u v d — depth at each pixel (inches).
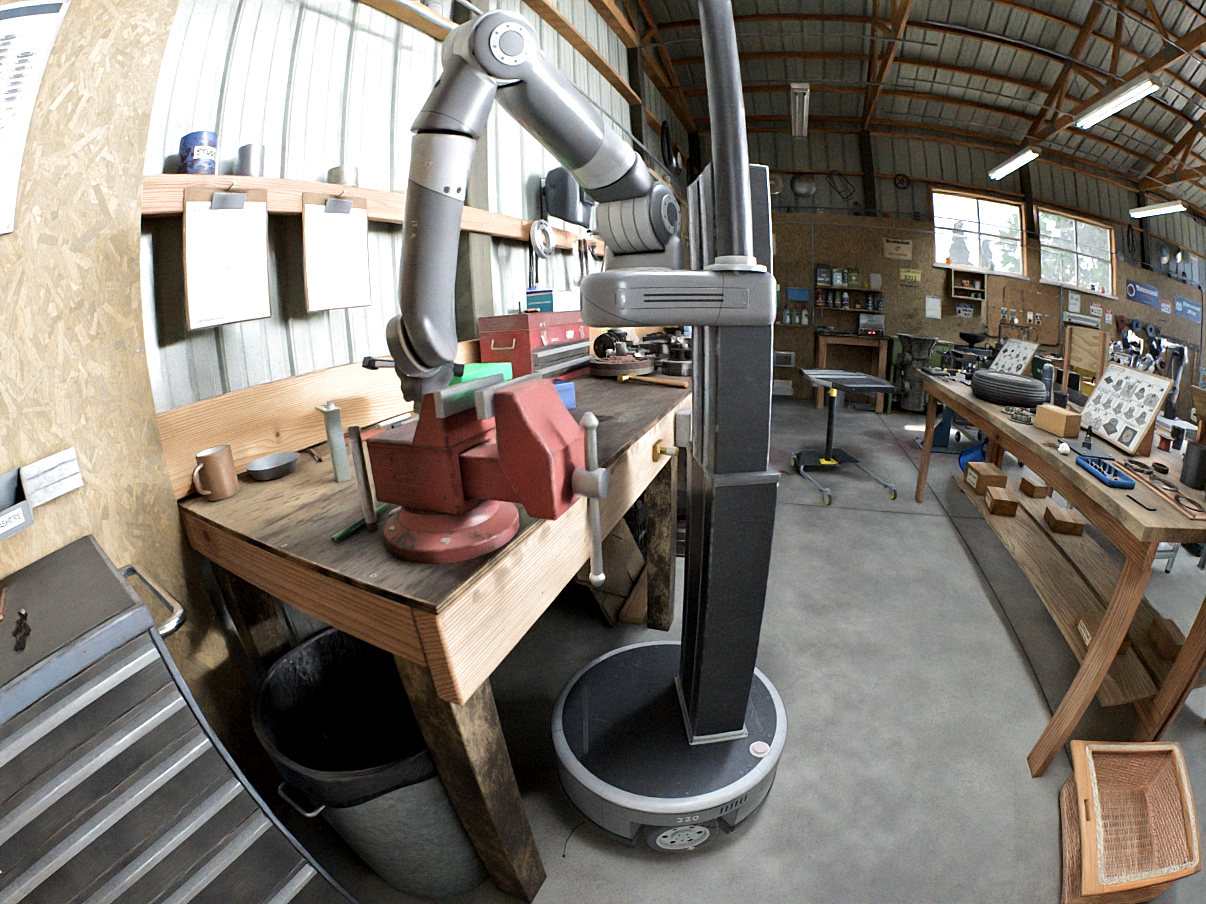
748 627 35.27
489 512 24.09
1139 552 23.45
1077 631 42.34
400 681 39.67
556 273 100.63
